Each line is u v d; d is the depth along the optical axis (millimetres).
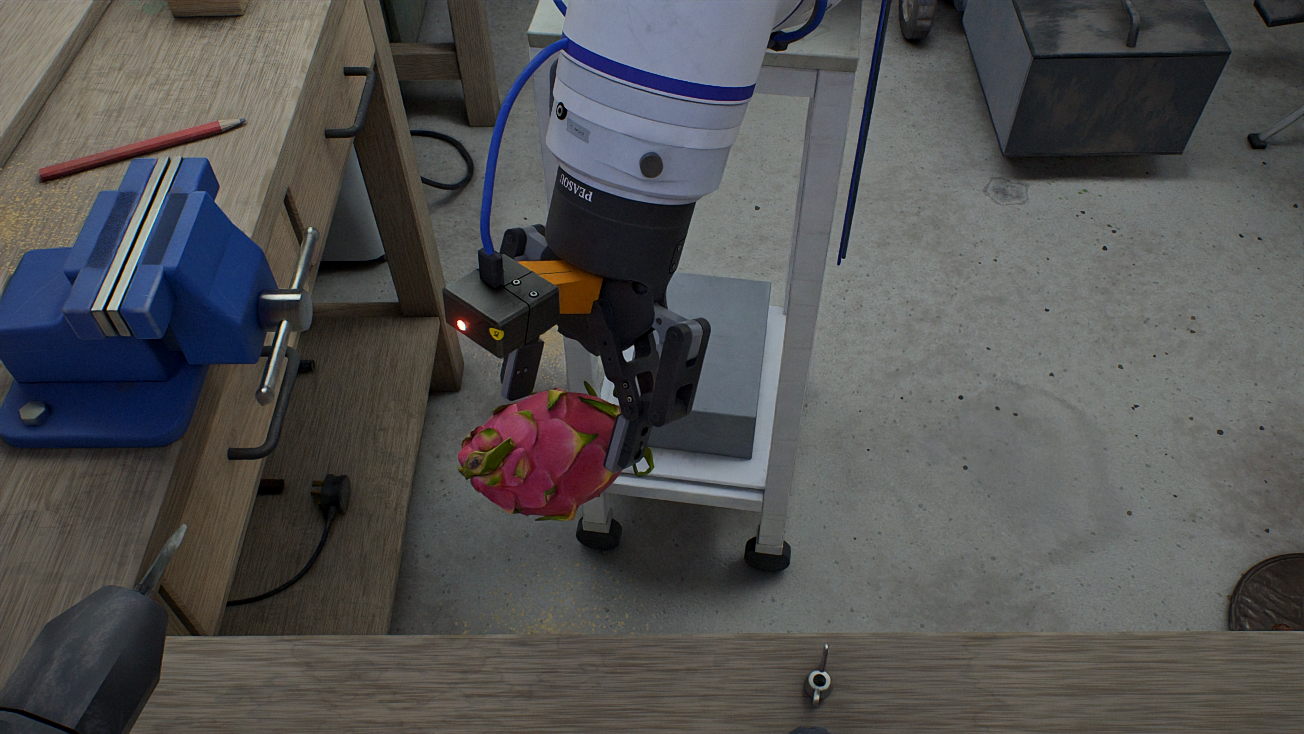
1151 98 2049
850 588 1644
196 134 937
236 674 629
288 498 1522
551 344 1962
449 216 2185
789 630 1602
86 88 991
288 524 1495
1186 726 602
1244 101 2383
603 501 1566
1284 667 623
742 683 621
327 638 643
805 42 947
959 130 2335
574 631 1606
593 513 1596
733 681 622
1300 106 2369
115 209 700
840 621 1610
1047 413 1849
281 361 718
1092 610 1616
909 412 1855
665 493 1526
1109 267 2067
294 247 1058
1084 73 2004
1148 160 2263
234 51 1025
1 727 341
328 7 1077
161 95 983
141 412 734
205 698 620
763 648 635
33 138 946
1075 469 1776
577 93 514
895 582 1650
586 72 506
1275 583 1632
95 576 671
